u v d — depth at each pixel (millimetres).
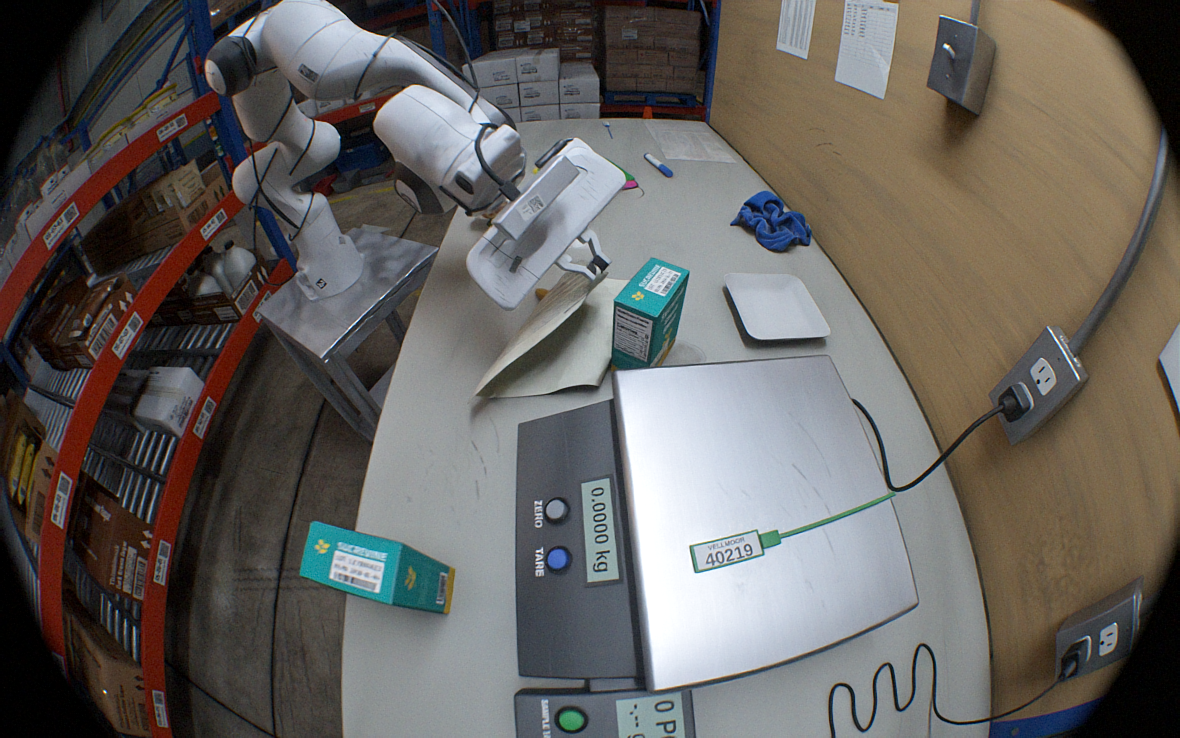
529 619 274
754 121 853
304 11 227
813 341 508
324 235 684
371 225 2435
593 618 258
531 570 302
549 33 2944
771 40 647
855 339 510
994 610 204
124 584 336
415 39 2780
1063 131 106
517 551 318
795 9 507
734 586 229
